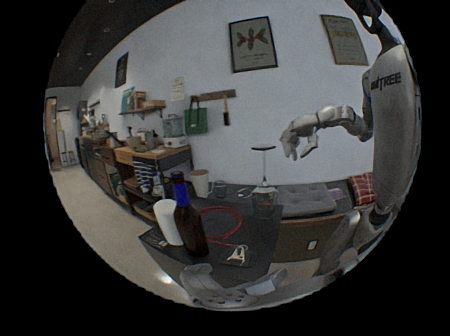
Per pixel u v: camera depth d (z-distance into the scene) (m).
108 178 1.361
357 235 0.169
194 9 1.275
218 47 1.213
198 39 1.272
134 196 1.359
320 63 0.961
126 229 0.924
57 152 2.274
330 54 0.923
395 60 0.096
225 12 1.171
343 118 0.330
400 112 0.106
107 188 1.399
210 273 0.191
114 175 1.403
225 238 0.329
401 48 0.059
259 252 0.260
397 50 0.079
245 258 0.240
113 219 1.000
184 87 1.341
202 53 1.265
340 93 0.926
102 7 0.712
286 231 0.648
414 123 0.063
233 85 1.192
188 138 1.356
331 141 0.971
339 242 0.244
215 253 0.266
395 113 0.122
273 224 0.371
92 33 1.078
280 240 0.659
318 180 1.011
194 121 1.213
